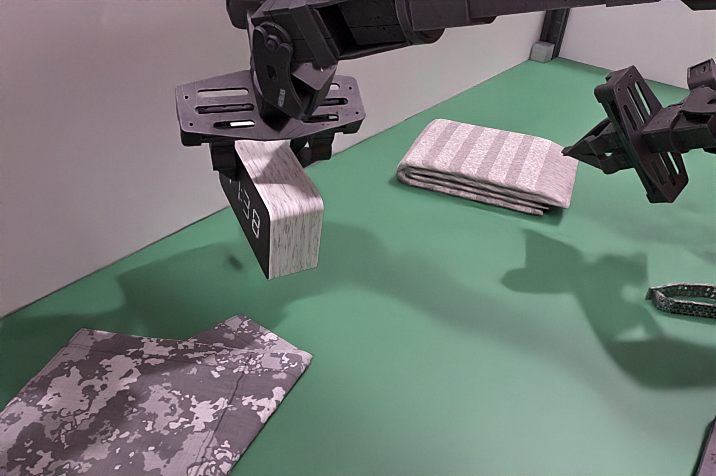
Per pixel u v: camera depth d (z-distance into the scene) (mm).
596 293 659
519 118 1071
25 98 502
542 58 1358
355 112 511
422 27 322
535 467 467
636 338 602
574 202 828
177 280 625
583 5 272
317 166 861
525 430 496
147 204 649
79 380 502
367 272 660
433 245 714
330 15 364
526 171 805
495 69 1251
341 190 808
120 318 571
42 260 573
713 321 633
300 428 481
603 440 493
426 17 318
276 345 553
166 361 524
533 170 809
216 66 652
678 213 823
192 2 597
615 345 591
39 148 528
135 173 621
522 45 1318
